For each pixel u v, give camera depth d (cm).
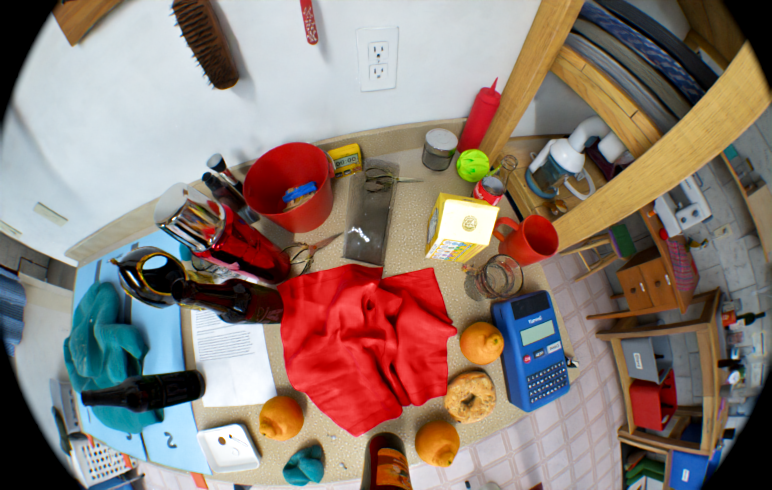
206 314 31.5
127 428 14.1
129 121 18.8
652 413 52.8
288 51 23.7
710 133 7.2
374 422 26.3
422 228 41.0
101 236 30.9
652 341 78.8
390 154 48.9
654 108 16.2
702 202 40.4
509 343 28.2
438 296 35.2
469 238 28.9
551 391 23.5
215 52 17.1
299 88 29.9
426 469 78.2
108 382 16.3
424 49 29.3
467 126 42.9
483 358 26.2
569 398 91.9
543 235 34.2
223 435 22.2
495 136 48.9
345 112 37.4
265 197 37.6
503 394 28.4
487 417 26.7
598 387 92.3
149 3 8.1
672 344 66.2
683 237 61.8
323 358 29.6
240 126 31.5
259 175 35.2
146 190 31.7
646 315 91.2
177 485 47.0
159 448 16.8
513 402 25.8
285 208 38.1
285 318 30.3
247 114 30.1
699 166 9.9
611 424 77.3
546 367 25.3
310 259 36.8
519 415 26.5
